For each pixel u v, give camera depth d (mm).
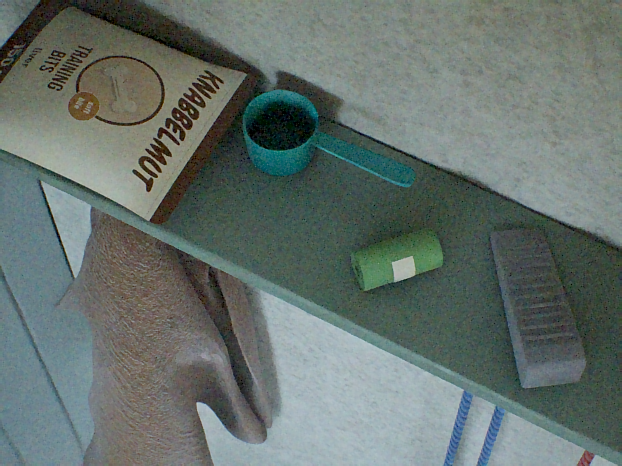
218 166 922
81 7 1003
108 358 1151
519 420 1198
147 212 871
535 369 803
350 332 865
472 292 865
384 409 1352
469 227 892
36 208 1358
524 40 760
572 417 816
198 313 1135
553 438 1191
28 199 1332
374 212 900
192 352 1175
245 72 955
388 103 890
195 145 899
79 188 913
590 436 809
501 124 840
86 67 899
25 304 1436
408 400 1298
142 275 1059
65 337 1584
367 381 1314
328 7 836
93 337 1171
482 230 891
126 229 1026
